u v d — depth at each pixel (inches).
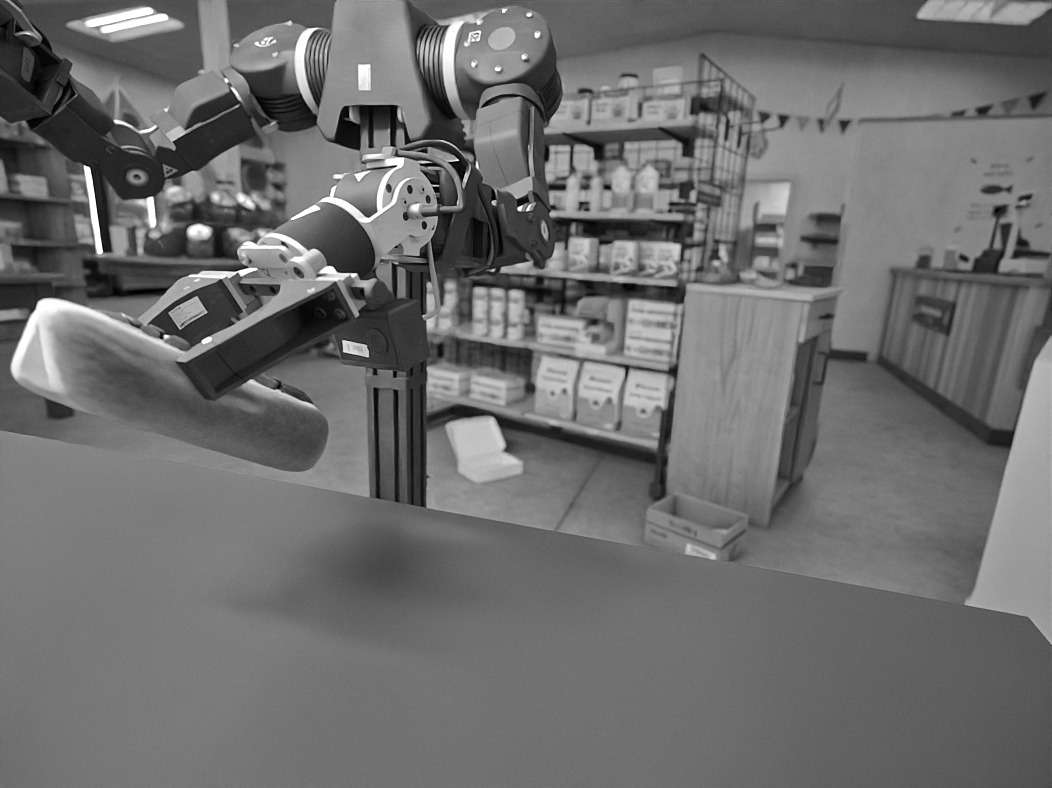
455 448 102.90
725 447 88.41
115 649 12.86
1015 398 130.85
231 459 103.65
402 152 17.12
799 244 364.01
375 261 16.42
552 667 12.96
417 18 27.16
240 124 29.89
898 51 329.86
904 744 11.39
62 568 15.76
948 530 90.02
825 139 348.32
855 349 235.60
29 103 24.61
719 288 84.34
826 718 11.91
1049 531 57.96
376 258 16.38
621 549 18.22
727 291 83.82
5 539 17.06
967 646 14.41
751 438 86.09
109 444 107.73
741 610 15.38
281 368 174.24
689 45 356.77
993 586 61.56
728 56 352.47
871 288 229.27
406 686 12.19
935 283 180.25
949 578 76.29
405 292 30.52
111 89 313.84
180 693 11.73
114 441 109.32
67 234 207.04
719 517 81.88
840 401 168.20
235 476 22.11
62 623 13.63
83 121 26.08
